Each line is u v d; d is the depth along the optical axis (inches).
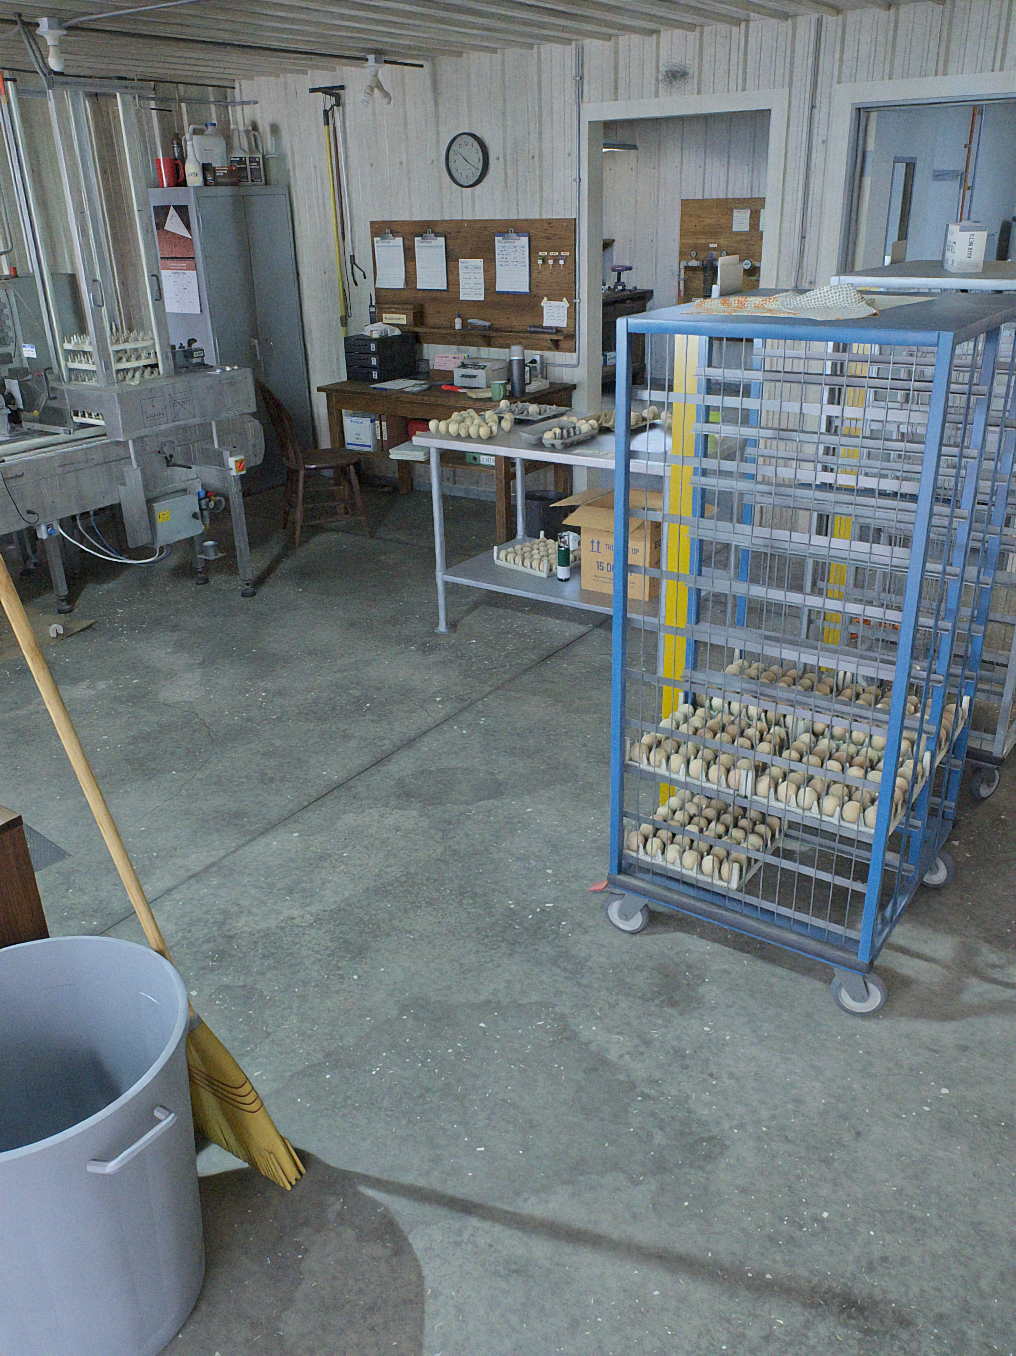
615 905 109.86
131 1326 68.42
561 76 220.30
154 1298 69.55
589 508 168.70
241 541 202.98
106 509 226.15
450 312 254.20
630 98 214.13
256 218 261.23
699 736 96.25
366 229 261.10
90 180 188.93
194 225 248.41
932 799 114.54
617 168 401.39
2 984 74.50
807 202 202.38
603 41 213.13
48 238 237.53
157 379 190.38
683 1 174.00
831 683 114.30
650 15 187.08
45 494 178.79
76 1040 77.63
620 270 401.56
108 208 246.95
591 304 235.59
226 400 196.31
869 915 91.65
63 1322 65.41
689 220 391.57
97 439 198.06
